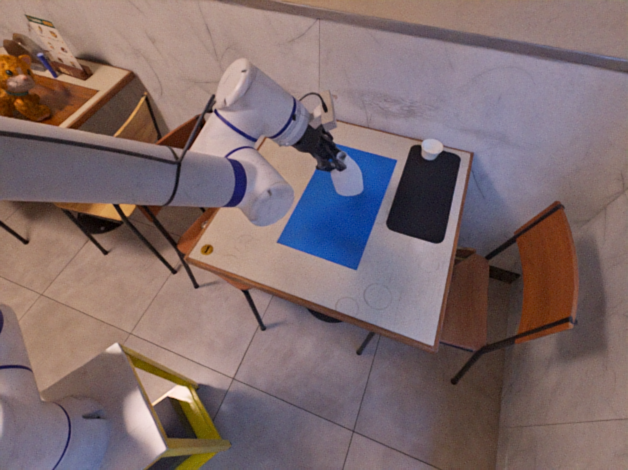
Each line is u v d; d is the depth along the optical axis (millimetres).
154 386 1461
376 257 933
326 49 1054
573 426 966
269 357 1517
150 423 777
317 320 1605
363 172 1096
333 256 931
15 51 1407
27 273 1766
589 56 814
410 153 1142
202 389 1451
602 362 935
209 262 933
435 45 929
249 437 1353
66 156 355
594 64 823
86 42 1421
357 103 1172
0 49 1544
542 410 1129
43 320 1628
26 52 1389
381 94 1110
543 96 932
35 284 1731
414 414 1386
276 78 1212
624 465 770
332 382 1457
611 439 827
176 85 1430
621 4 726
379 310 851
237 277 908
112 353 863
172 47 1273
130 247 1840
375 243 957
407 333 819
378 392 1433
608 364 911
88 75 1404
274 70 1188
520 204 1267
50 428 625
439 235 965
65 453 657
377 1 893
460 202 1030
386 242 958
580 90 887
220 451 1236
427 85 1028
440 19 873
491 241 1494
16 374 629
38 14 1392
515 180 1189
